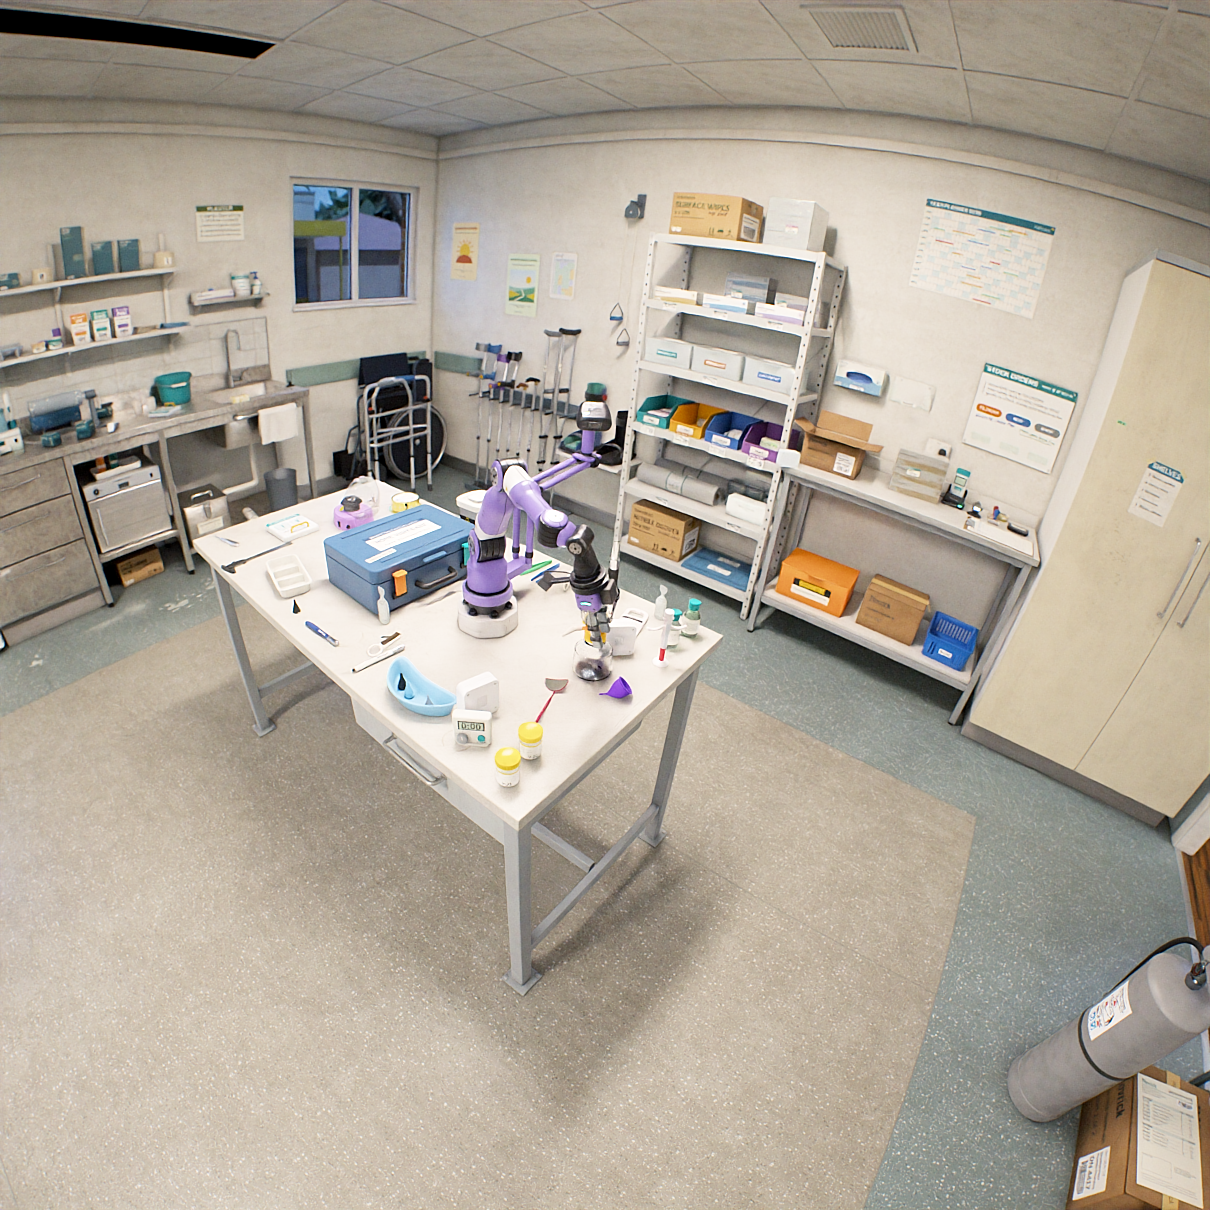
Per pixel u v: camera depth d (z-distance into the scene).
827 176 2.280
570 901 1.437
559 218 3.189
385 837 1.714
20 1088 0.795
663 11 1.445
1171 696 1.754
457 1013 1.285
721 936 1.566
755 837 1.894
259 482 3.538
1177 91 0.959
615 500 3.818
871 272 2.374
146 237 2.270
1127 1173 0.756
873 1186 0.966
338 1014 1.217
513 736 1.079
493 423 4.197
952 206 2.031
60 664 2.067
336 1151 0.938
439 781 1.073
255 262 2.861
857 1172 0.998
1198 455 1.444
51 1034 0.929
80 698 1.929
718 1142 1.070
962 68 1.361
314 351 3.479
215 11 1.233
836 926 1.609
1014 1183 0.925
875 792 2.113
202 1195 0.772
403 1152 0.971
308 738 2.012
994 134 1.784
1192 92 0.926
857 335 2.542
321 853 1.617
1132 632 1.791
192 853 1.504
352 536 1.428
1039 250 1.898
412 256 3.791
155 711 1.967
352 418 3.968
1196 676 1.668
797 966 1.491
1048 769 2.235
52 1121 0.771
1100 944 1.509
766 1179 0.994
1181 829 1.863
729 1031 1.318
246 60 1.701
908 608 2.540
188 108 2.083
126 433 2.245
